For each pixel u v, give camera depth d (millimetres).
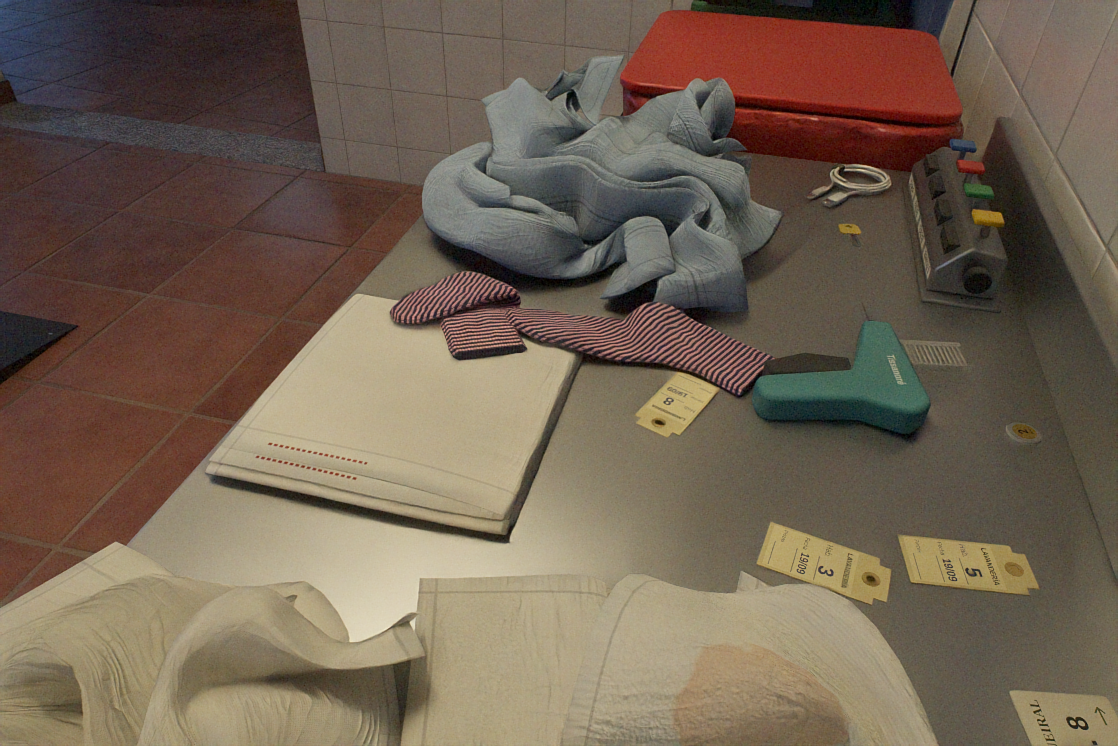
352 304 725
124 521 1654
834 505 566
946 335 737
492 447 587
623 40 2463
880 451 611
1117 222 675
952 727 439
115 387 1992
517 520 547
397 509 541
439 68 2665
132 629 453
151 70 3878
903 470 595
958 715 444
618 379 673
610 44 2480
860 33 1298
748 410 645
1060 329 673
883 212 933
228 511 548
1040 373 694
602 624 436
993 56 1149
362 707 418
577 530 542
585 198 806
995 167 936
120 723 401
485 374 654
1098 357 597
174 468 1776
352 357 657
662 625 431
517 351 677
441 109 2749
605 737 402
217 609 411
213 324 2217
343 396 620
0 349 2064
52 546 1603
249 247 2558
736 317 752
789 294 786
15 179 2898
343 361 653
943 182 885
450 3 2531
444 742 418
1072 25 863
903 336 734
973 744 431
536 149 825
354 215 2750
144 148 3147
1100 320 616
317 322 2238
